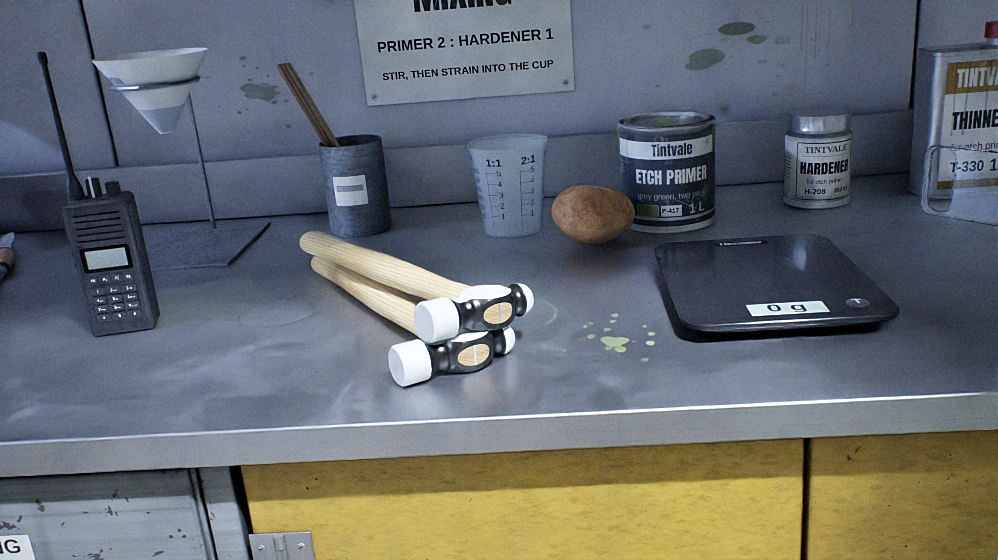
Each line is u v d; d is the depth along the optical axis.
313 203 1.209
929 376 0.636
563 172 1.180
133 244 0.820
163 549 0.698
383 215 1.097
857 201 1.060
